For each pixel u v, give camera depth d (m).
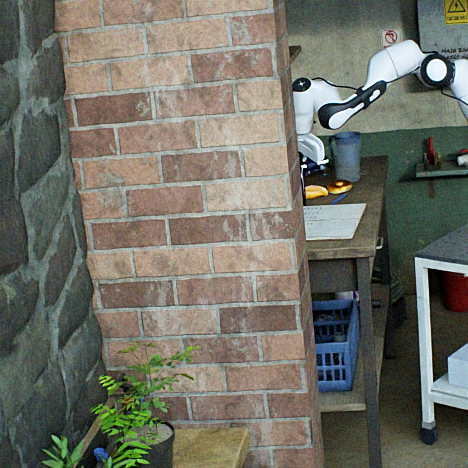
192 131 2.994
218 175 3.014
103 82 3.001
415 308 5.342
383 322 4.307
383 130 5.346
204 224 3.059
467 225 4.046
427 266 3.796
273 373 3.142
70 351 2.966
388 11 5.186
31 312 2.681
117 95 3.004
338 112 3.646
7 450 2.487
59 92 2.967
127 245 3.117
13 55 2.658
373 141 5.370
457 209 5.383
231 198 3.025
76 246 3.051
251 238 3.045
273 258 3.049
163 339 3.175
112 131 3.034
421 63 3.654
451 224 5.409
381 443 4.062
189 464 2.878
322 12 5.245
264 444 3.208
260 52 2.902
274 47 2.891
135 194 3.072
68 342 2.982
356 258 3.497
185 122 2.990
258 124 2.955
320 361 4.003
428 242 5.455
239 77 2.930
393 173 5.394
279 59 2.920
